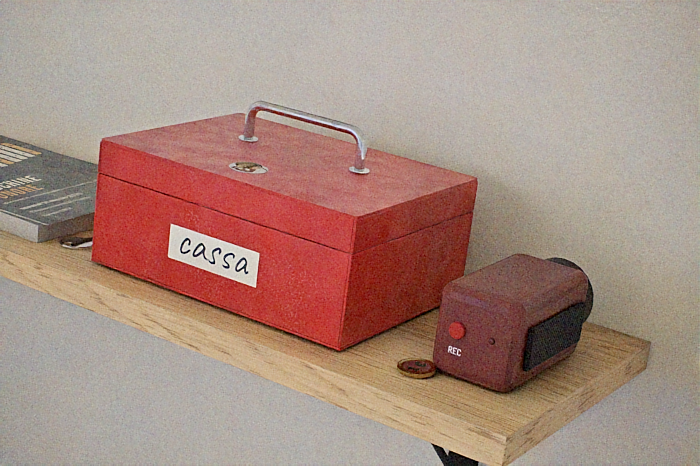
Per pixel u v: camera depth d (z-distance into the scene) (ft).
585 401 2.798
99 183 3.042
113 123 3.807
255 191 2.813
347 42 3.353
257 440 3.724
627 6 2.958
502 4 3.114
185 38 3.620
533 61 3.098
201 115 3.635
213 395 3.781
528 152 3.143
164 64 3.673
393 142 3.332
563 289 2.768
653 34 2.938
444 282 3.080
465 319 2.675
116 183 3.015
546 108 3.100
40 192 3.409
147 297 2.942
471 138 3.216
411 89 3.280
